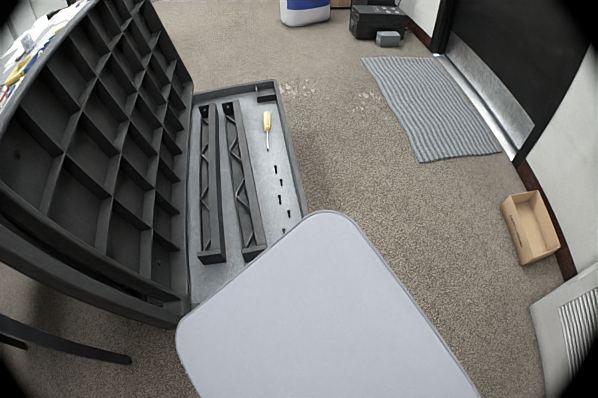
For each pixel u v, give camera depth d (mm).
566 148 865
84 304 955
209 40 1932
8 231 257
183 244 826
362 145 1339
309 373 299
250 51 1802
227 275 850
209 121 1086
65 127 477
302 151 1327
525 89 1121
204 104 1143
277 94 1192
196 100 1250
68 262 476
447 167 1265
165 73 981
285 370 311
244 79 1631
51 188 389
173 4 2501
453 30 1578
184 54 1847
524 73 1091
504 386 728
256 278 360
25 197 344
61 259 454
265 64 1707
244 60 1744
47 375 755
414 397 241
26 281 983
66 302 952
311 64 1693
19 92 300
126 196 673
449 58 1735
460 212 1139
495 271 988
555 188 974
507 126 1343
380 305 288
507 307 901
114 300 457
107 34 658
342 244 324
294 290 334
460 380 227
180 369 850
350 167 1274
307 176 1255
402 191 1203
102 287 436
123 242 615
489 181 1218
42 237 365
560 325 676
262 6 2241
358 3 1947
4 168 300
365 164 1281
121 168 670
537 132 1037
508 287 944
